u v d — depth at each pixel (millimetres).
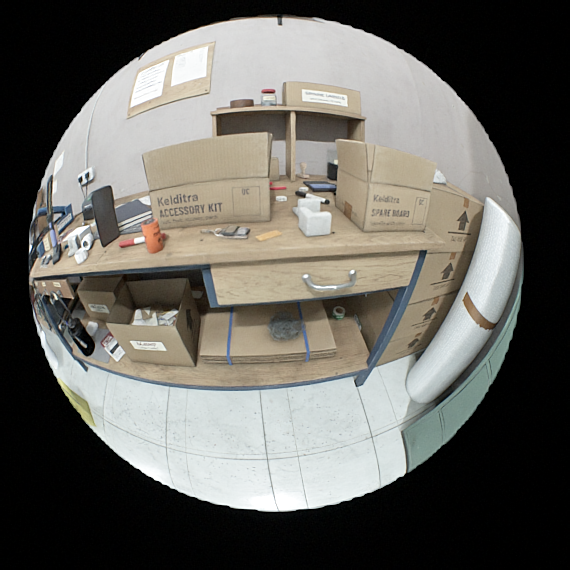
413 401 806
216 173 483
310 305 1134
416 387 793
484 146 397
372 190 457
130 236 529
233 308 1122
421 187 461
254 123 953
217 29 464
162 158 437
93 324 973
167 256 430
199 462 580
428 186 459
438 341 714
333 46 645
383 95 853
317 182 937
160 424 734
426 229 551
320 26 486
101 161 873
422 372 776
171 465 499
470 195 674
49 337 847
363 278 540
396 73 715
